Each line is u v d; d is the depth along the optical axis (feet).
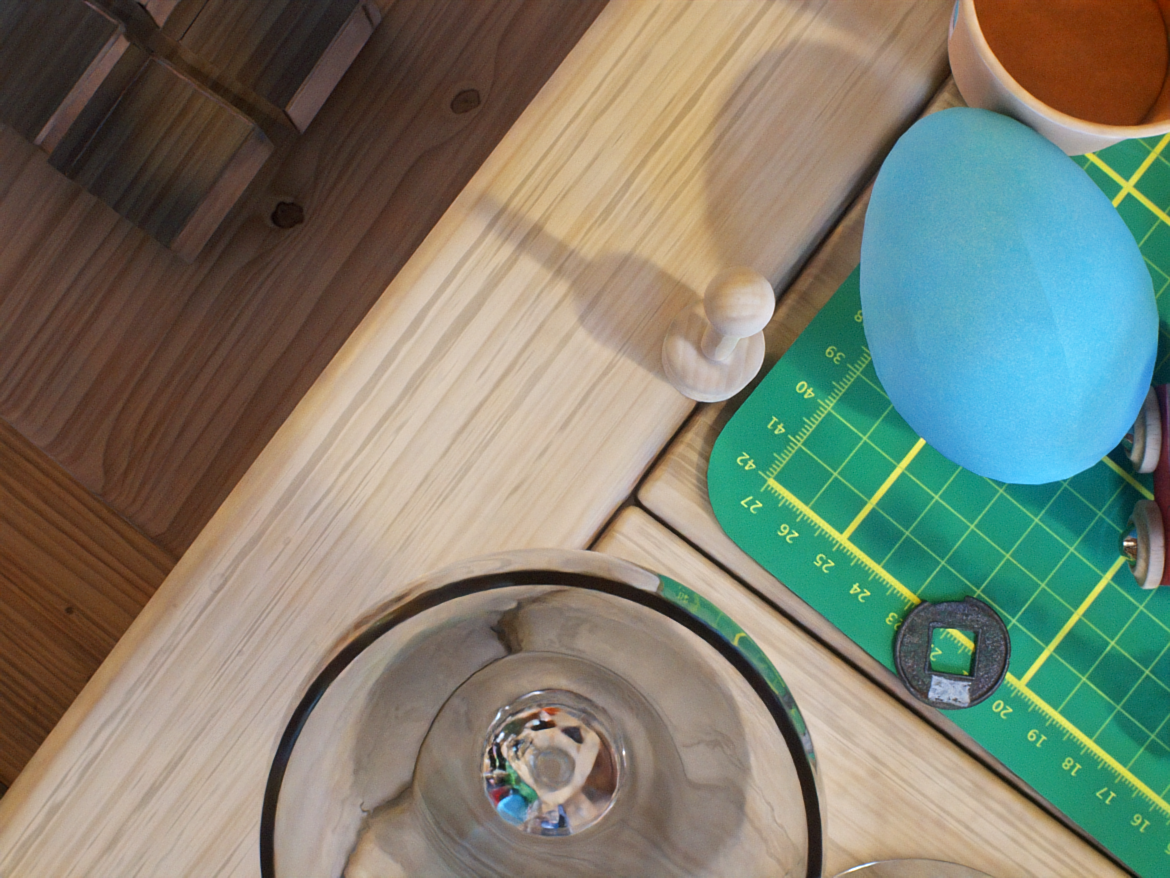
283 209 2.690
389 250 2.689
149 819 1.669
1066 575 1.668
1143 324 1.517
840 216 1.701
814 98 1.691
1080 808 1.662
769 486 1.670
